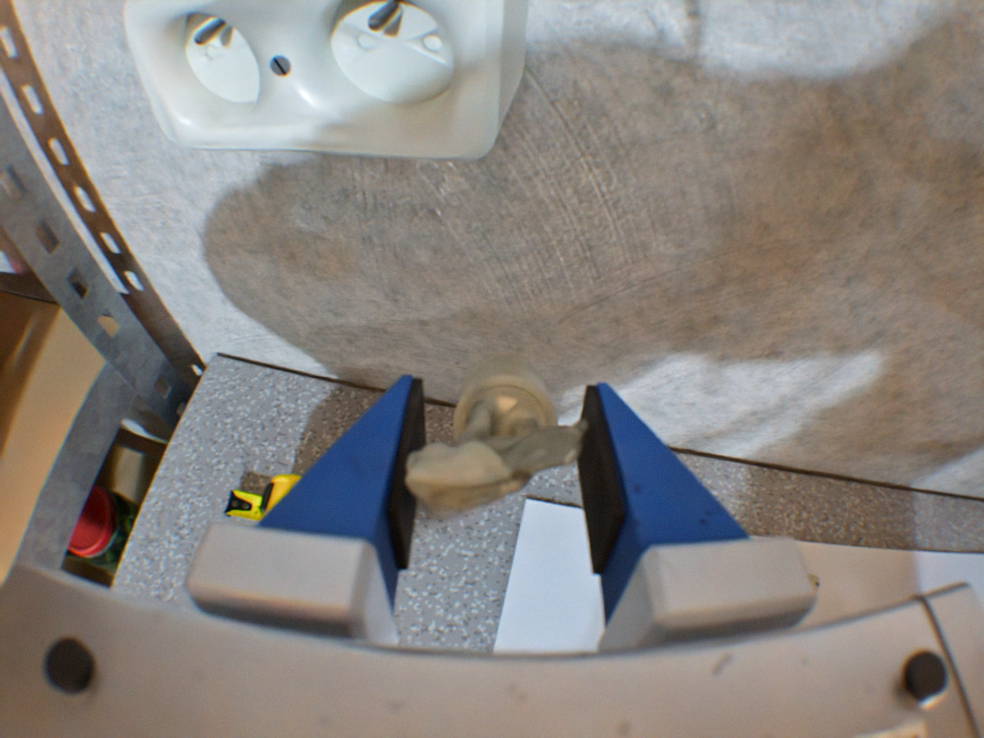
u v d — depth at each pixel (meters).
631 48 0.126
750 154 0.144
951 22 0.077
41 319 0.277
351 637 0.052
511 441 0.089
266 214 0.220
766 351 0.223
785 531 0.282
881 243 0.153
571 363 0.268
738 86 0.126
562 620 0.255
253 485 0.294
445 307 0.252
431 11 0.092
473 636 0.252
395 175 0.189
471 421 0.091
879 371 0.210
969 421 0.217
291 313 0.287
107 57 0.147
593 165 0.166
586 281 0.216
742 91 0.127
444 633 0.253
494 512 0.292
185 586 0.050
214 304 0.297
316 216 0.216
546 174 0.174
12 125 0.145
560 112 0.152
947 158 0.113
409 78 0.122
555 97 0.147
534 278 0.222
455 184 0.187
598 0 0.116
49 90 0.161
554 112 0.152
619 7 0.116
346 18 0.108
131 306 0.326
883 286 0.168
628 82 0.136
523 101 0.151
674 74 0.130
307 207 0.212
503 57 0.104
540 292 0.228
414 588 0.266
